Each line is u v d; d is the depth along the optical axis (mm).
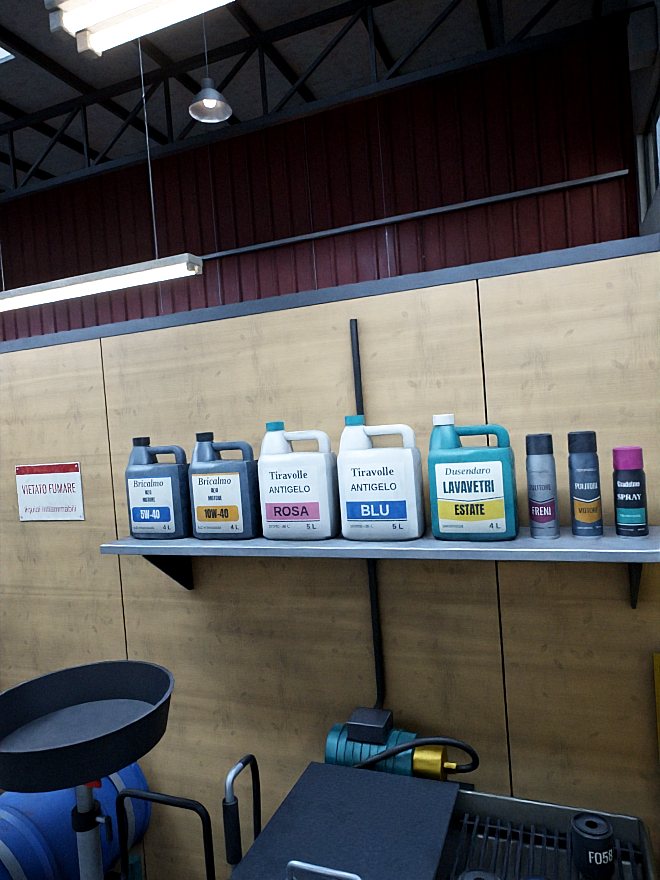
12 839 1584
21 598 2182
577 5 7454
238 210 9812
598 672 1471
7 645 2222
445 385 1572
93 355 1999
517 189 8209
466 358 1548
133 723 1211
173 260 2852
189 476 1676
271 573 1794
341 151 9108
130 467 1746
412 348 1599
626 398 1416
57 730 1408
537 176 8069
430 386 1586
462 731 1604
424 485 1607
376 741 1520
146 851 2029
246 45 7367
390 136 8795
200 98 6102
